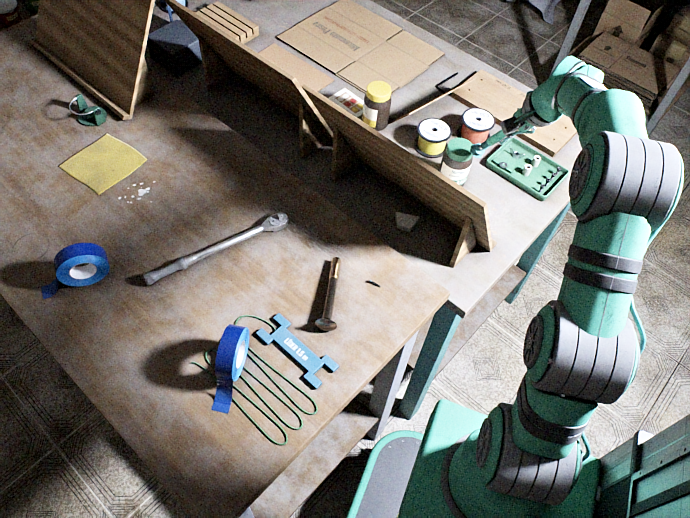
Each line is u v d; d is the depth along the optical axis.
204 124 1.370
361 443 1.808
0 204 1.211
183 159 1.303
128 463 1.744
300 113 1.283
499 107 1.509
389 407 1.619
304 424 0.970
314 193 1.260
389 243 1.265
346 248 1.180
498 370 1.967
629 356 0.617
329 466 1.551
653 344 2.046
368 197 1.338
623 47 2.630
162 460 0.927
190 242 1.173
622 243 0.612
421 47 1.660
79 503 1.673
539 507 0.815
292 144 1.426
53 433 1.786
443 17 3.143
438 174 0.990
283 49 1.637
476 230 1.160
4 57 1.487
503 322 2.074
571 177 0.674
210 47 1.432
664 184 0.591
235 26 1.651
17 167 1.271
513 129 0.992
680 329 2.085
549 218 1.324
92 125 1.351
